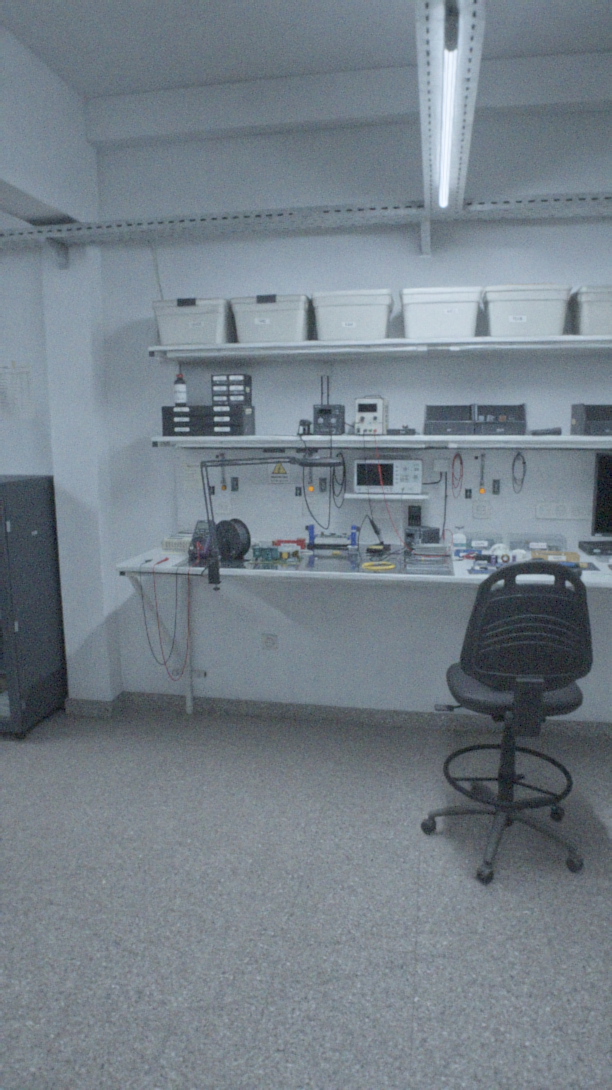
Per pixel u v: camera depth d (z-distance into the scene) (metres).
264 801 2.877
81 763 3.203
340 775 3.090
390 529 3.367
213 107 3.131
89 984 1.905
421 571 2.680
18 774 3.096
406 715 3.564
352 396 3.357
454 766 3.161
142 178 3.363
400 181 3.152
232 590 3.638
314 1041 1.722
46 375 3.627
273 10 2.543
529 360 3.182
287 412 3.428
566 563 2.752
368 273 3.247
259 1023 1.778
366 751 3.318
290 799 2.892
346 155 3.175
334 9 2.539
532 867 2.419
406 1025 1.768
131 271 3.451
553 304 2.810
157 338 3.463
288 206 3.261
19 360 3.641
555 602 2.152
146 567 2.837
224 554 2.914
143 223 3.076
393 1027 1.762
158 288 3.404
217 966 1.977
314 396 3.391
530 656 2.196
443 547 3.034
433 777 3.064
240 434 3.383
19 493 3.322
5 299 3.598
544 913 2.182
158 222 3.075
